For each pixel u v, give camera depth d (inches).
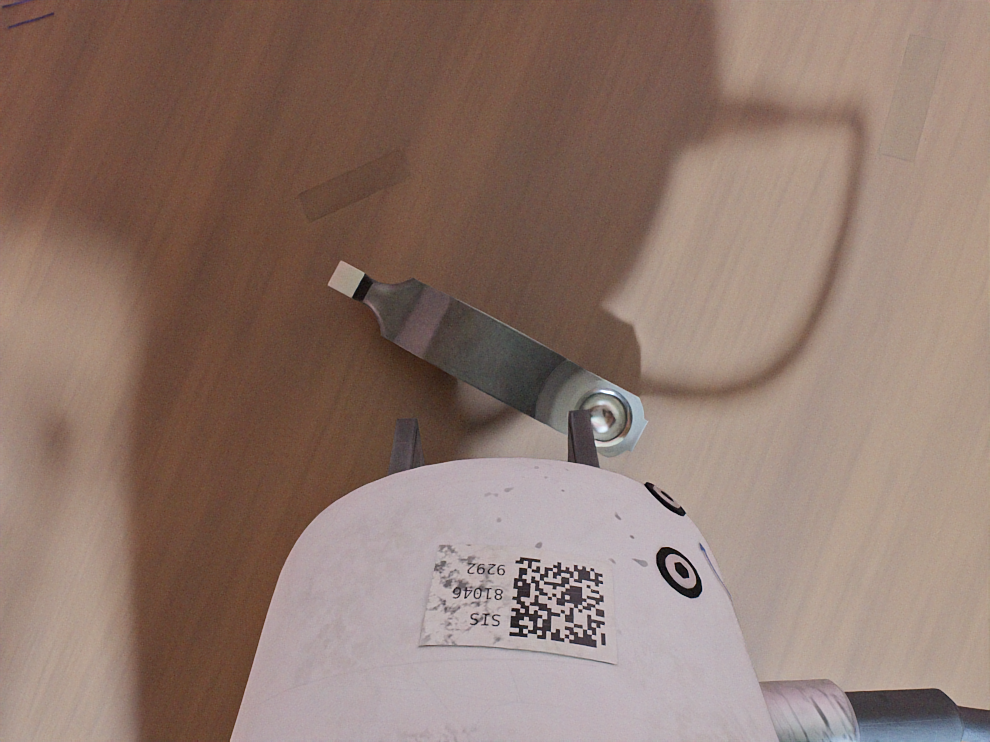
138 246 7.46
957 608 6.47
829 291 6.79
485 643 3.08
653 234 6.98
